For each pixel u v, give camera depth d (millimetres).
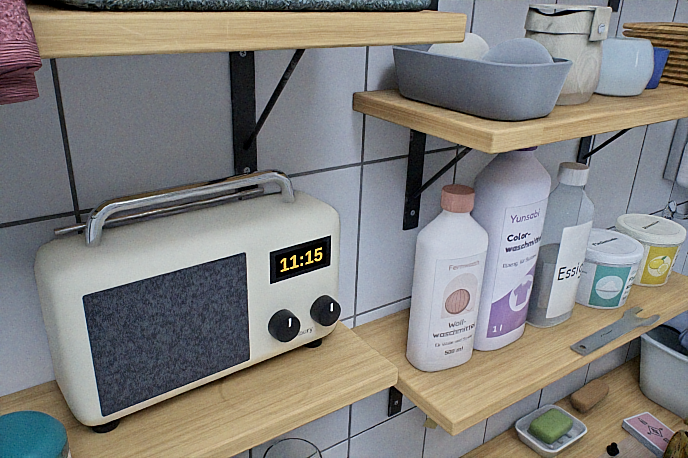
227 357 507
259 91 556
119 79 480
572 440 1014
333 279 561
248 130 559
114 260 428
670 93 675
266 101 564
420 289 628
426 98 560
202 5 315
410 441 911
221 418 495
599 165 949
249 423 491
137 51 291
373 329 739
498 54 505
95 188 499
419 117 538
